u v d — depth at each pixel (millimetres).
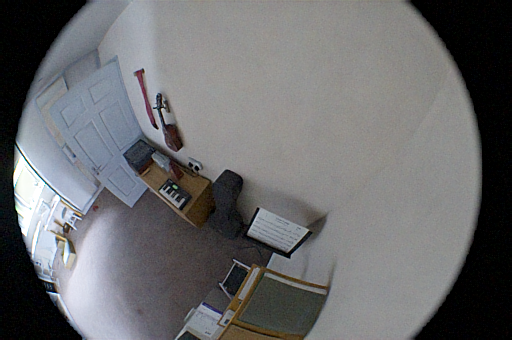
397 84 176
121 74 720
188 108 729
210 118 714
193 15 269
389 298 95
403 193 245
